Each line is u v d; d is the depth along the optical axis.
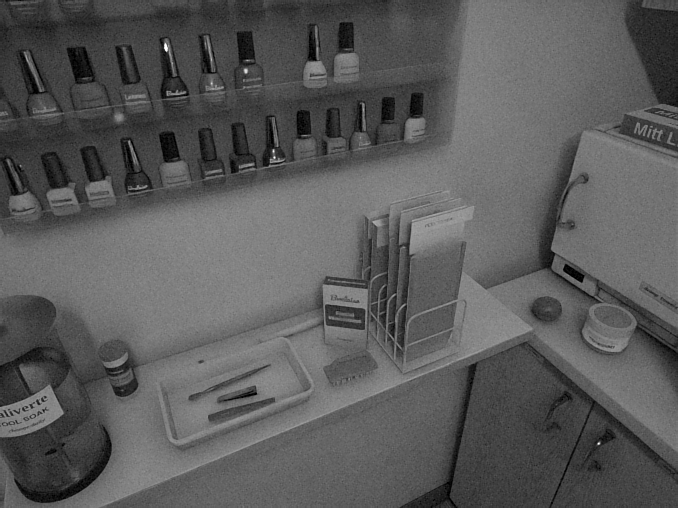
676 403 0.766
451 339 0.808
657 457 0.757
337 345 0.798
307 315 0.865
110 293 0.688
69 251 0.633
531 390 0.990
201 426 0.669
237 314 0.808
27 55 0.484
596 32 0.853
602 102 0.951
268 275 0.797
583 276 0.977
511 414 1.072
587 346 0.874
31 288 0.635
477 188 0.914
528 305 0.972
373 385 0.728
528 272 1.129
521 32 0.781
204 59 0.558
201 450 0.639
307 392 0.681
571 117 0.933
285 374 0.746
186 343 0.791
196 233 0.701
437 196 0.693
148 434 0.661
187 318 0.768
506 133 0.877
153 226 0.667
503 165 0.915
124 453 0.637
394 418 1.184
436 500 1.522
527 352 0.972
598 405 0.839
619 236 0.860
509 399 1.065
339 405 0.698
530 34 0.791
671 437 0.714
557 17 0.799
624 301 0.906
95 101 0.526
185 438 0.621
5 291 0.622
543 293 1.004
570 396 0.891
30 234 0.601
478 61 0.772
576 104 0.921
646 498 0.796
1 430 0.510
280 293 0.827
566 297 0.992
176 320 0.760
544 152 0.948
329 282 0.737
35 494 0.576
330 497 1.234
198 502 1.008
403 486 1.384
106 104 0.536
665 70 0.988
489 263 1.046
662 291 0.813
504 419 1.101
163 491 0.611
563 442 0.943
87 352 0.718
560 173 1.002
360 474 1.244
